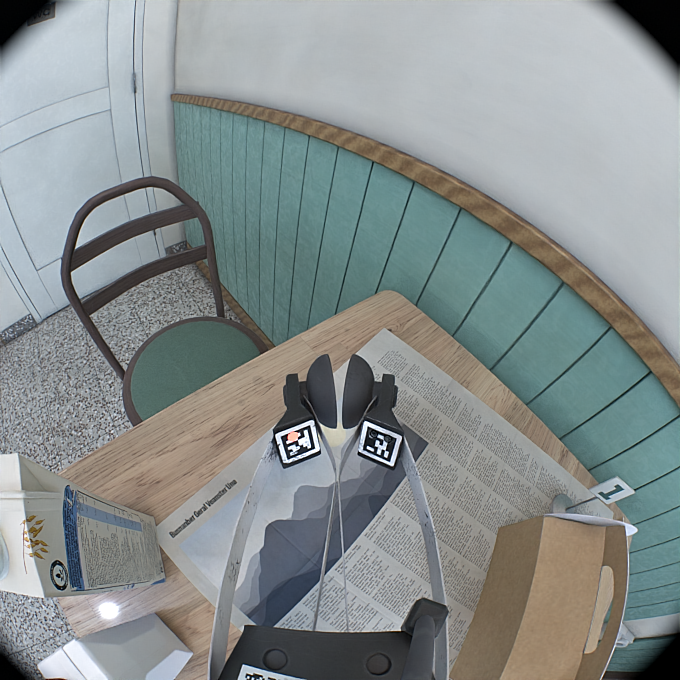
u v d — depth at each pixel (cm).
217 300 79.7
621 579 13.0
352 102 44.1
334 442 34.3
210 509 27.0
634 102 13.9
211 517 26.5
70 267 45.2
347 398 13.8
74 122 70.8
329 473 31.9
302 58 44.5
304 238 73.7
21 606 39.4
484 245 40.4
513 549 24.4
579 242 29.6
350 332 45.5
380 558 26.6
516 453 36.6
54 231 96.9
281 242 82.6
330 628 21.2
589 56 14.4
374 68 36.8
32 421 85.7
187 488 27.8
